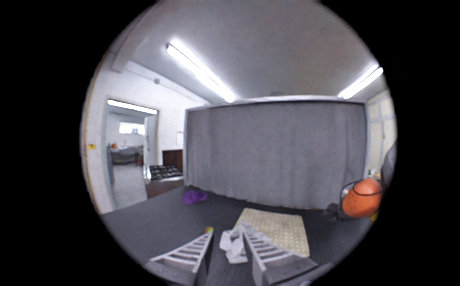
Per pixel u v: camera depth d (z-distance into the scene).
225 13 0.698
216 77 2.015
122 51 0.596
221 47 1.223
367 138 0.522
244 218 0.664
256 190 0.875
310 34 0.808
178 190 1.004
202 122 1.108
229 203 0.860
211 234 0.092
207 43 1.130
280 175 0.821
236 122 0.961
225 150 1.003
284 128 0.822
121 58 0.691
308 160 0.737
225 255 0.361
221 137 1.026
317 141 0.722
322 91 2.153
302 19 0.638
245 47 1.223
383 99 1.094
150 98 1.589
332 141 0.668
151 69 1.465
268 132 0.870
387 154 0.106
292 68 1.569
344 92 1.897
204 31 0.924
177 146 2.302
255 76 1.954
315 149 0.729
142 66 1.288
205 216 0.661
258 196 0.868
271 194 0.847
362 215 0.147
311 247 0.343
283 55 1.299
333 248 0.273
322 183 0.687
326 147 0.685
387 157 0.102
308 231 0.469
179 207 0.719
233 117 0.985
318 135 0.718
